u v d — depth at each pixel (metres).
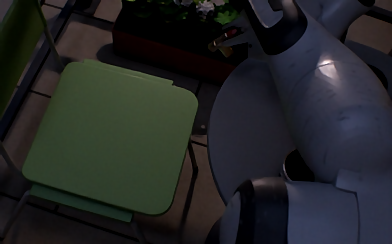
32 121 2.008
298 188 0.518
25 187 1.875
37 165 1.415
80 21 2.268
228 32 1.103
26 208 1.838
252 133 1.212
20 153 1.937
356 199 0.516
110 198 1.395
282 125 1.232
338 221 0.494
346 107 0.524
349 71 0.573
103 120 1.506
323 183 0.536
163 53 2.103
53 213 1.842
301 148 0.561
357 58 0.617
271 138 1.211
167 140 1.500
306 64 0.616
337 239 0.487
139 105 1.544
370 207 0.509
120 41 2.114
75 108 1.514
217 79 2.148
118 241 1.822
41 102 2.052
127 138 1.488
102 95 1.546
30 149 1.435
